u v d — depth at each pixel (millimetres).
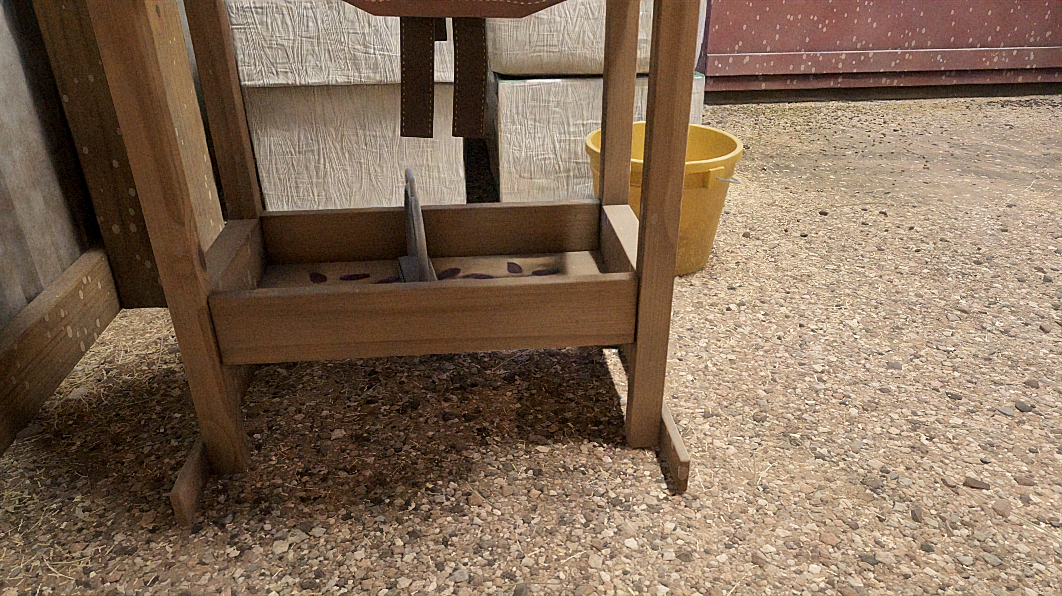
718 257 1362
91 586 705
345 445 889
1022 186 1695
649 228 745
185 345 758
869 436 899
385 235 974
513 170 1435
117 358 1056
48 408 952
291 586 704
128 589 702
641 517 782
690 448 881
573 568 721
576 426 919
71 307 1037
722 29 2287
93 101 1036
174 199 686
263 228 954
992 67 2404
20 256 1007
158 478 832
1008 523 770
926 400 963
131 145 660
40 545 751
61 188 1105
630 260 823
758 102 2436
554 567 723
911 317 1158
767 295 1227
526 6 529
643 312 790
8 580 711
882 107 2388
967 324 1137
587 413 943
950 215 1542
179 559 734
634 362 825
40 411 946
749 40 2310
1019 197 1633
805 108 2354
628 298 788
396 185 1456
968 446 880
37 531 767
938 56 2371
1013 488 816
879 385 994
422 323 779
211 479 837
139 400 971
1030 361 1044
